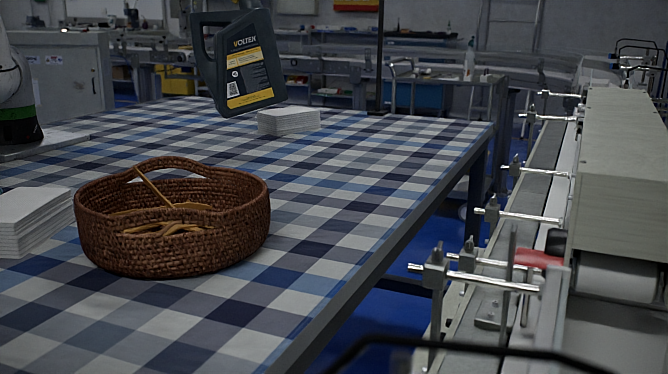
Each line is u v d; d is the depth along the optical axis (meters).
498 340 0.758
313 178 1.392
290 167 1.480
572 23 6.208
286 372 0.747
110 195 1.041
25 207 0.983
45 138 1.664
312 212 1.168
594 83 2.799
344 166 1.497
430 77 3.517
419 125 2.010
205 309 0.797
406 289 2.325
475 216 2.137
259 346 0.714
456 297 1.124
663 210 0.656
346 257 0.966
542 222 1.116
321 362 2.191
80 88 4.574
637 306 0.883
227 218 0.880
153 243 0.852
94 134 1.801
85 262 0.932
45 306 0.798
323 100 7.486
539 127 6.433
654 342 0.759
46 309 0.790
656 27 5.930
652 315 0.825
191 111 2.193
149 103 2.345
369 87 7.246
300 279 0.887
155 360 0.683
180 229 1.017
